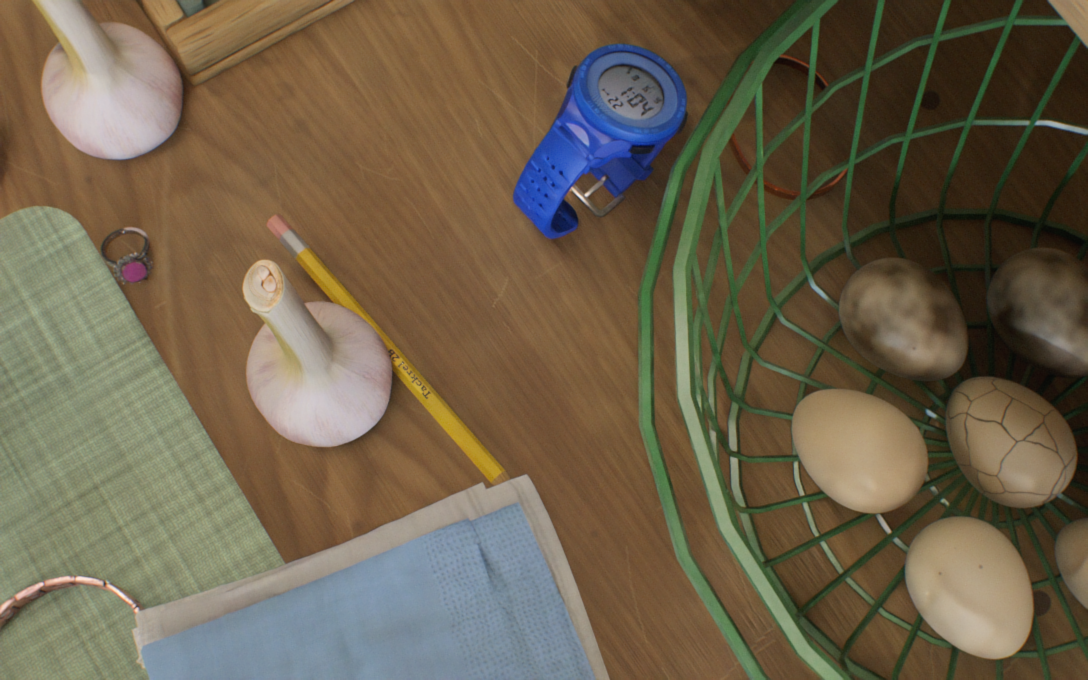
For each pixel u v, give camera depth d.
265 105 0.608
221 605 0.526
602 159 0.527
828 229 0.599
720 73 0.619
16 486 0.554
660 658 0.544
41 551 0.547
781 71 0.620
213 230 0.590
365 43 0.618
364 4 0.624
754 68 0.429
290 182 0.597
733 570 0.555
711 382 0.515
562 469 0.565
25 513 0.551
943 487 0.567
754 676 0.397
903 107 0.617
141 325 0.575
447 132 0.607
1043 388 0.575
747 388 0.577
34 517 0.551
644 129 0.521
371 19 0.622
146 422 0.563
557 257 0.591
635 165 0.593
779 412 0.569
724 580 0.554
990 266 0.590
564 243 0.593
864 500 0.526
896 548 0.559
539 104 0.612
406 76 0.614
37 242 0.584
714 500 0.390
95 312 0.576
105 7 0.619
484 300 0.585
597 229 0.596
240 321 0.579
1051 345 0.545
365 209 0.595
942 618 0.516
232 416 0.567
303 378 0.525
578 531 0.557
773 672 0.544
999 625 0.509
